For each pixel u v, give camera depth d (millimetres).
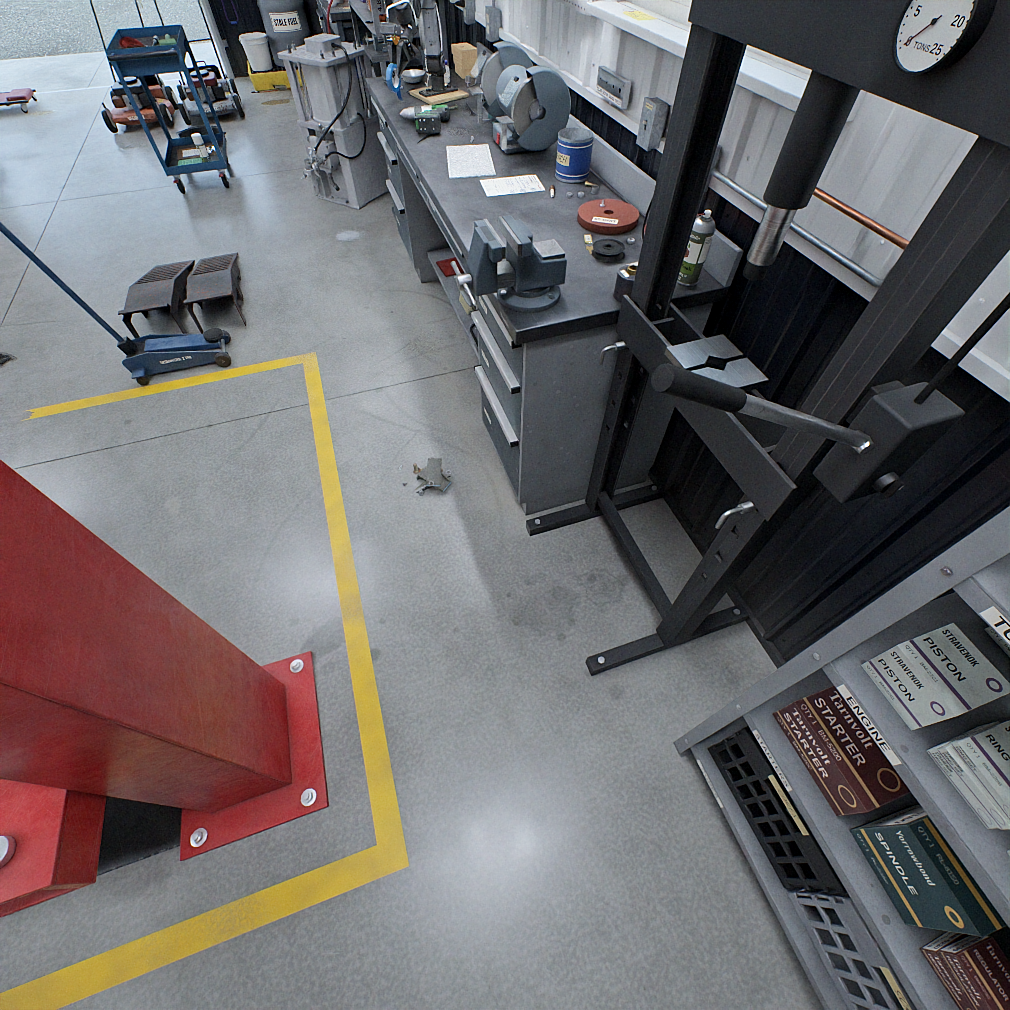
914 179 912
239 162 4248
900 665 727
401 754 1499
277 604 1795
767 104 1157
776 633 1612
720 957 1223
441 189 1789
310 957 1228
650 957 1224
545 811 1408
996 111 507
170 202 3790
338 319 2854
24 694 649
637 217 1594
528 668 1651
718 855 1345
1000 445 882
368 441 2276
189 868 1336
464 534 1969
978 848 653
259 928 1262
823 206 1092
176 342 2529
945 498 1006
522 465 1744
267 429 2327
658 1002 1177
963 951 781
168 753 961
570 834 1376
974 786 664
